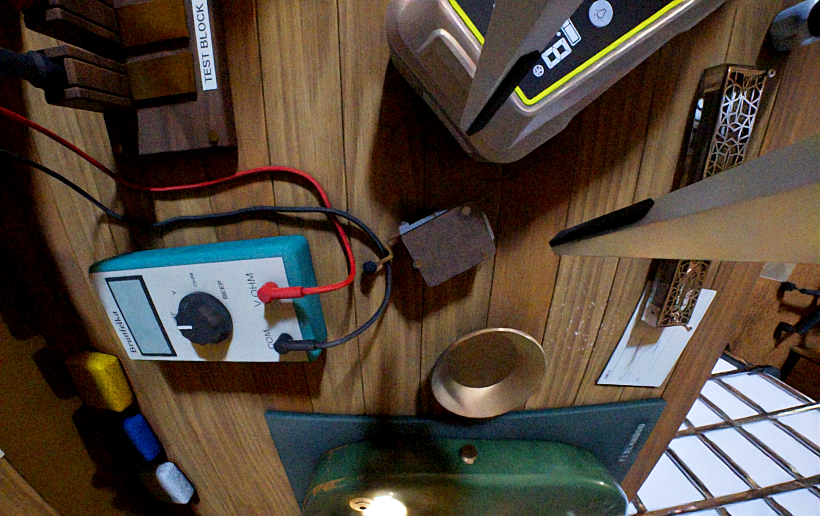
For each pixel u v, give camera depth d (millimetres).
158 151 149
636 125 149
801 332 1124
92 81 113
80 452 247
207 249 158
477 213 150
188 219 174
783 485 561
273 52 142
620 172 159
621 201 165
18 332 205
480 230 155
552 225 173
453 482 192
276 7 134
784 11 118
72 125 156
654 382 217
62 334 221
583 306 193
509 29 52
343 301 196
